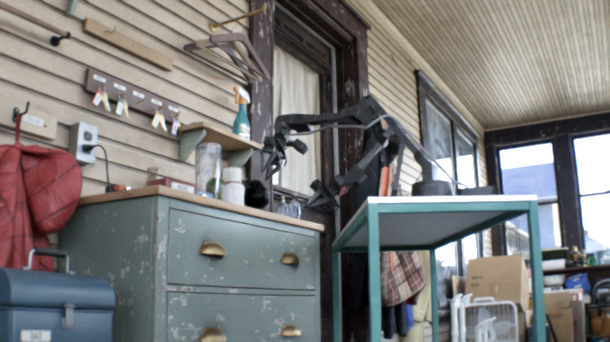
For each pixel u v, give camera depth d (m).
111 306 1.160
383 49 3.969
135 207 1.328
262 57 2.482
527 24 4.089
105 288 1.163
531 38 4.318
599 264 5.522
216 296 1.421
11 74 1.401
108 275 1.332
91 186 1.612
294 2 2.978
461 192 1.585
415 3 3.847
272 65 2.540
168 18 2.009
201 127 1.913
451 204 1.411
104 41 1.722
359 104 1.789
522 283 4.395
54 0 1.554
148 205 1.305
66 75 1.569
